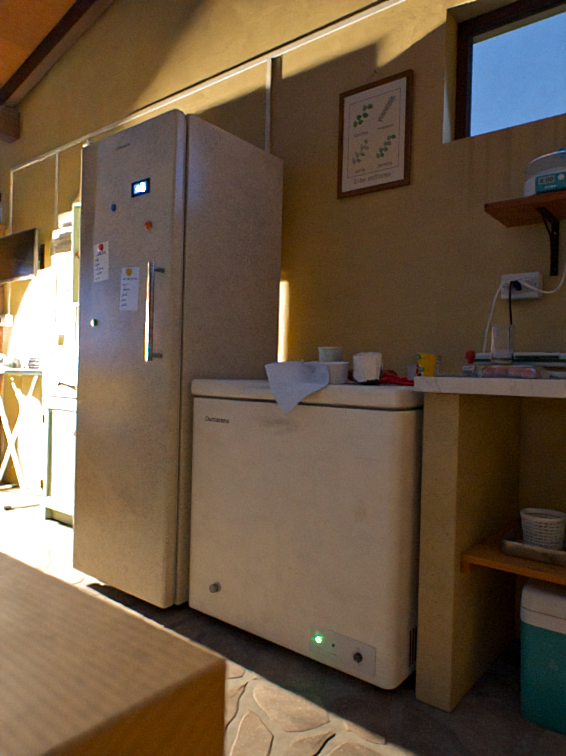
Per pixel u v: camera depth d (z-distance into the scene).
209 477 1.905
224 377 2.144
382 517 1.487
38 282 3.931
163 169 1.960
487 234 1.957
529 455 1.863
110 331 2.151
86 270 2.260
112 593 2.172
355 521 1.540
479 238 1.974
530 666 1.418
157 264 1.975
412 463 1.529
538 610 1.405
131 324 2.067
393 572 1.476
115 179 2.140
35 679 0.142
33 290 3.976
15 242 3.906
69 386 3.001
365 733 1.361
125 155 2.101
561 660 1.374
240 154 2.182
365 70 2.274
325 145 2.395
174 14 3.031
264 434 1.751
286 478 1.694
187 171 1.977
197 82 2.911
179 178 1.945
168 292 1.936
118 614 0.181
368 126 2.247
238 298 2.193
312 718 1.415
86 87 3.570
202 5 2.891
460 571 1.473
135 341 2.051
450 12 2.081
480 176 1.974
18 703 0.132
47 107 3.876
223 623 1.939
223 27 2.793
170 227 1.933
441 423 1.468
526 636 1.426
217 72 2.817
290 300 2.508
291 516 1.681
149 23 3.168
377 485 1.498
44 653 0.155
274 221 2.353
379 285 2.224
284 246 2.532
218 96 2.812
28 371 3.344
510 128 1.911
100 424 2.187
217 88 2.816
